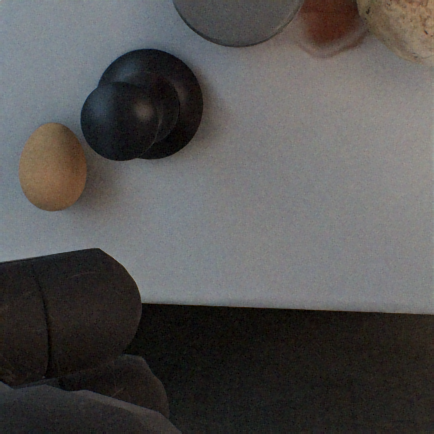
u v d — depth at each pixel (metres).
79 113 0.612
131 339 0.184
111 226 0.626
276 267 0.619
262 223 0.614
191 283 0.628
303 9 0.582
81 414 0.071
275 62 0.591
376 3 0.515
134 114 0.499
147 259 0.628
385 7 0.510
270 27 0.528
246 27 0.530
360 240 0.609
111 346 0.178
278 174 0.606
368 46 0.583
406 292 0.613
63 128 0.590
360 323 0.850
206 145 0.607
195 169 0.611
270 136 0.601
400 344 0.797
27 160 0.584
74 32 0.601
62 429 0.068
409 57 0.524
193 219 0.619
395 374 0.732
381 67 0.585
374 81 0.587
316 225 0.610
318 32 0.583
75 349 0.174
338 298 0.619
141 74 0.567
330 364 0.752
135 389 0.197
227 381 0.716
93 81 0.607
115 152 0.507
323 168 0.602
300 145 0.600
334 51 0.586
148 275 0.630
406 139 0.592
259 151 0.604
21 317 0.169
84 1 0.596
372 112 0.591
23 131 0.619
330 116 0.594
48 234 0.632
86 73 0.606
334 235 0.610
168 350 0.780
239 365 0.748
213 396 0.688
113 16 0.596
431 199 0.599
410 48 0.515
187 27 0.593
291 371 0.737
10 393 0.076
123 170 0.617
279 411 0.663
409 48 0.515
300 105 0.595
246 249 0.619
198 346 0.790
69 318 0.172
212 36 0.533
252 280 0.623
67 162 0.582
